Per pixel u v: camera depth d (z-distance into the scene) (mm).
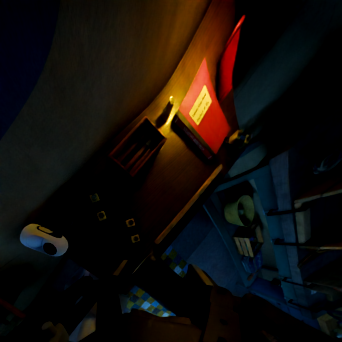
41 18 95
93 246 349
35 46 97
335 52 488
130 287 414
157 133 261
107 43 132
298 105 546
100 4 118
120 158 276
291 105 551
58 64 109
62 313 51
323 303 884
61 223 313
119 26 136
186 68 265
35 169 171
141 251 386
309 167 397
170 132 301
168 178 340
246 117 622
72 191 297
